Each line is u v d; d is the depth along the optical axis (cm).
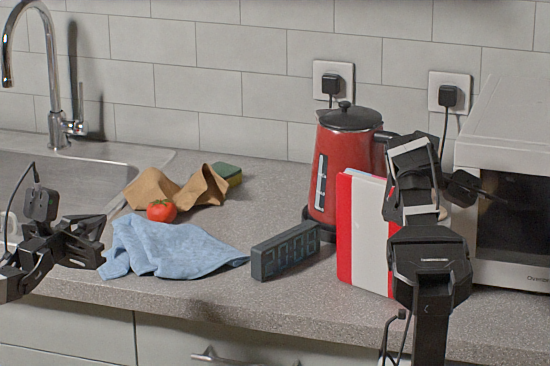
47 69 274.2
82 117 268.0
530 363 195.6
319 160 227.5
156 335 221.1
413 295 152.2
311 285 214.9
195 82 264.2
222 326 215.9
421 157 175.0
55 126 269.2
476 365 202.7
